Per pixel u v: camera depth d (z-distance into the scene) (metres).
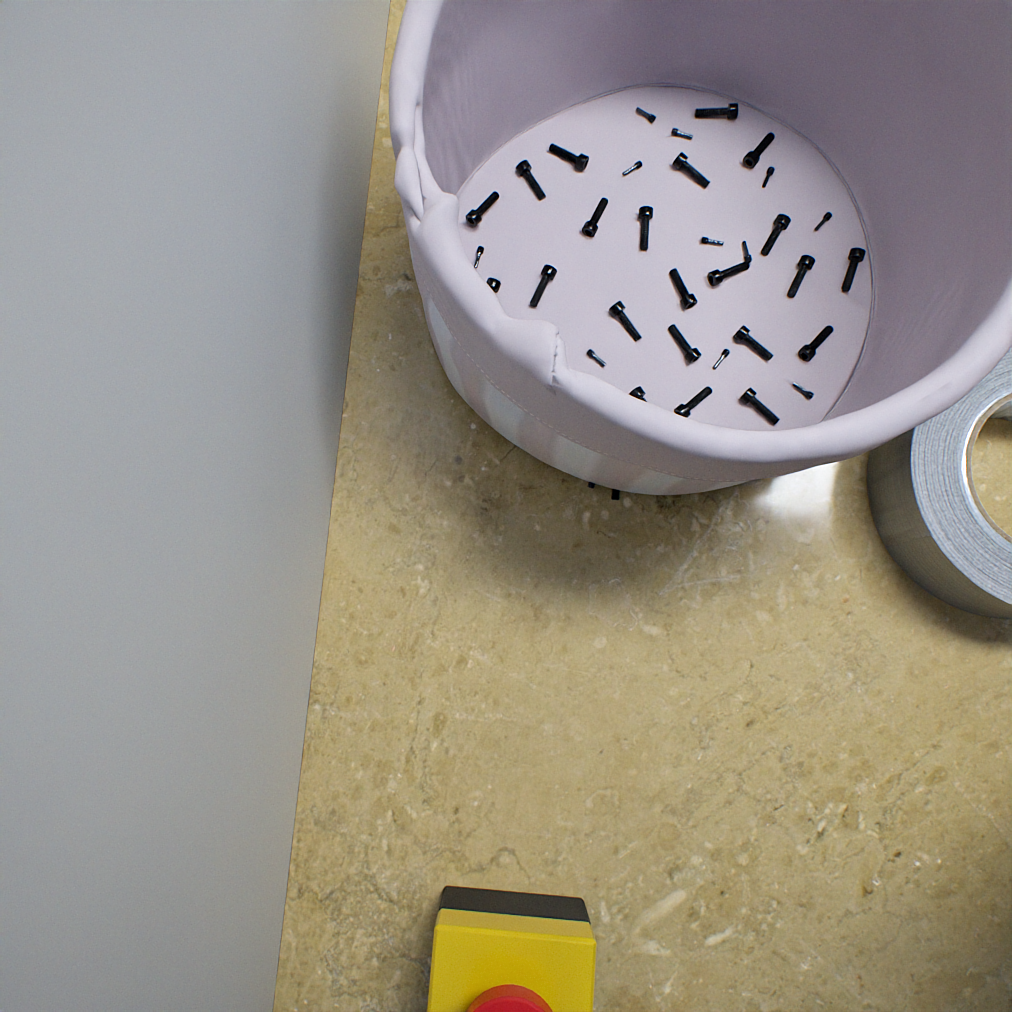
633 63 0.426
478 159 0.429
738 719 0.389
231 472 0.262
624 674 0.393
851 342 0.417
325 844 0.382
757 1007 0.369
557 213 0.431
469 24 0.341
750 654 0.394
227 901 0.292
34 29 0.144
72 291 0.163
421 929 0.376
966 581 0.358
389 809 0.384
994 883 0.376
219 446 0.249
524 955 0.323
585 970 0.322
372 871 0.380
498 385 0.306
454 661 0.395
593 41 0.404
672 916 0.375
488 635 0.397
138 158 0.185
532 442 0.357
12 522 0.149
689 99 0.441
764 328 0.419
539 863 0.380
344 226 0.389
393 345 0.422
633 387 0.415
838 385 0.414
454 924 0.328
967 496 0.361
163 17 0.192
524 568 0.402
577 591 0.400
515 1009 0.297
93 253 0.169
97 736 0.188
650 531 0.405
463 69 0.363
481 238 0.429
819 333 0.415
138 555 0.201
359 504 0.409
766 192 0.431
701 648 0.395
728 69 0.425
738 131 0.437
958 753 0.386
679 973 0.371
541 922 0.339
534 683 0.393
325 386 0.377
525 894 0.373
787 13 0.382
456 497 0.409
